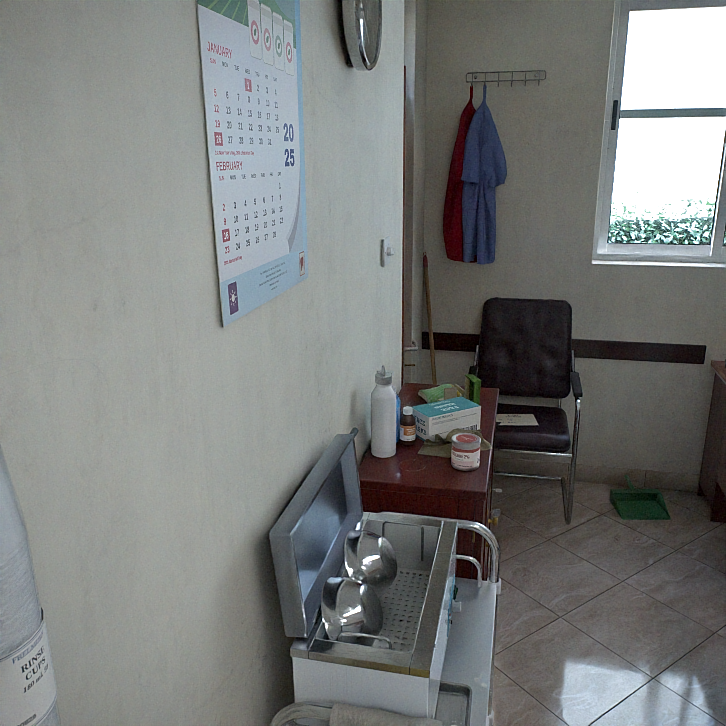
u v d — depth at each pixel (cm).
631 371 358.2
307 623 120.6
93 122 66.8
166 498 85.5
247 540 113.2
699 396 354.1
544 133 334.5
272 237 115.4
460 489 172.8
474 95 336.5
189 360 89.4
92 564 70.9
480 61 331.5
